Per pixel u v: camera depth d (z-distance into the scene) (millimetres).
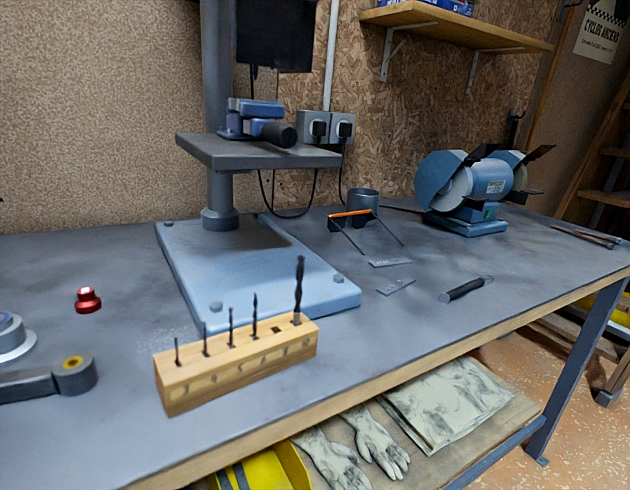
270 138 464
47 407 353
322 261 648
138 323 489
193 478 341
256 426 355
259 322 442
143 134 780
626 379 1624
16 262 615
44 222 744
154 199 843
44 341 440
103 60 695
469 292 661
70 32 654
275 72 882
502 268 779
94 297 506
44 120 681
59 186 734
